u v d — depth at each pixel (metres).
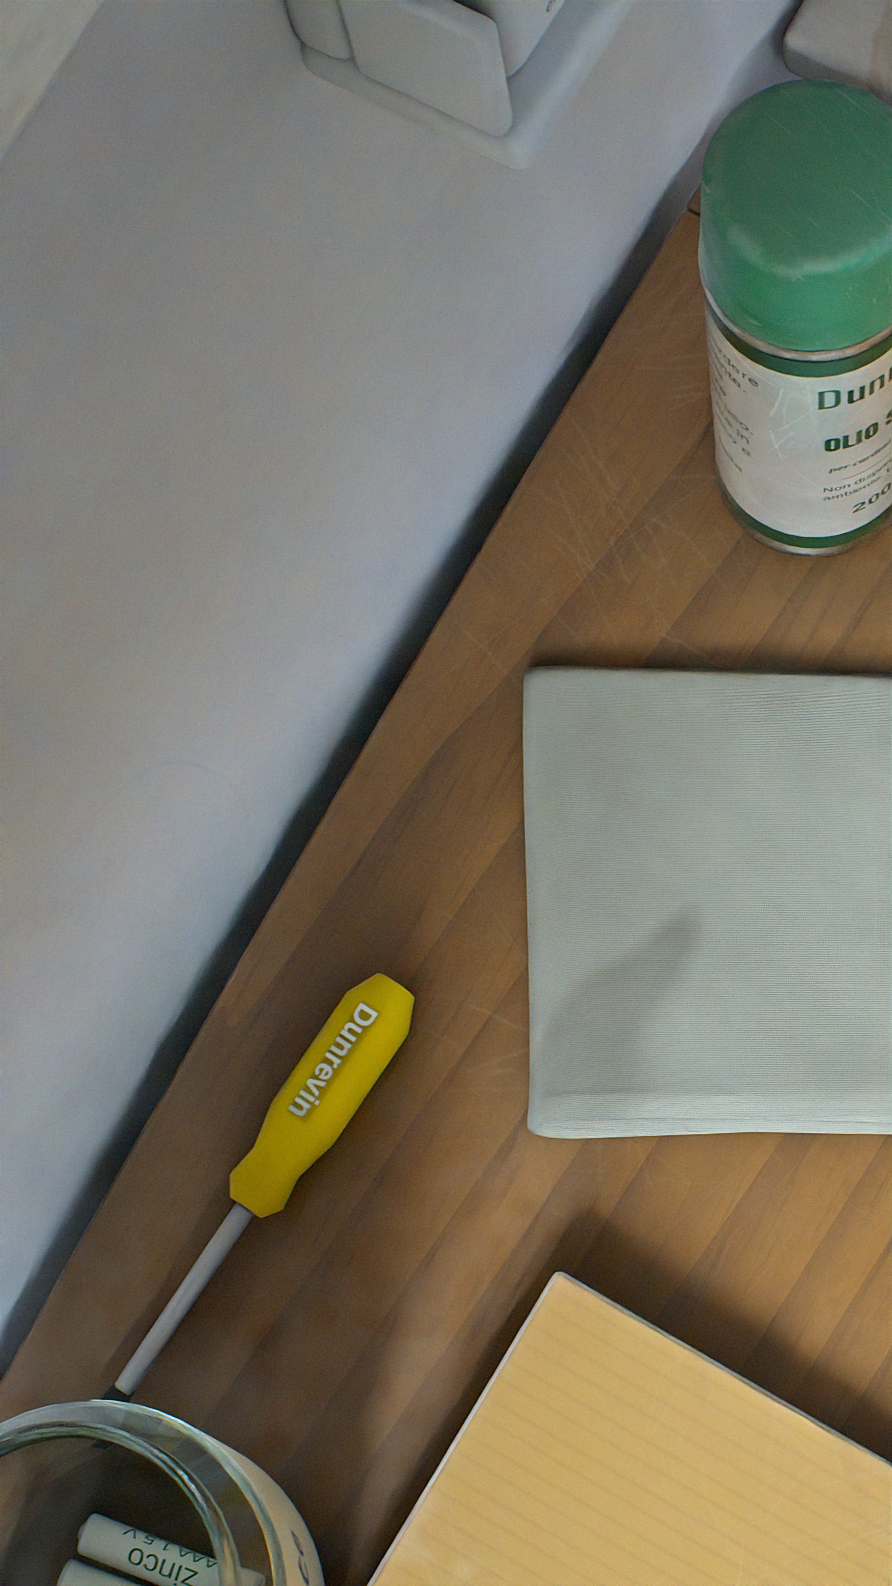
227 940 0.846
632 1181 0.808
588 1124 0.808
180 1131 0.809
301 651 0.789
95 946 0.749
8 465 0.577
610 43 0.781
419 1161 0.808
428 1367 0.797
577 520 0.848
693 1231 0.806
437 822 0.828
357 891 0.824
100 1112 0.812
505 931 0.822
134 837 0.739
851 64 0.902
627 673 0.833
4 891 0.677
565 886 0.820
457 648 0.839
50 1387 0.793
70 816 0.693
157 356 0.617
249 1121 0.810
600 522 0.848
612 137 0.821
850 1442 0.784
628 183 0.854
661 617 0.842
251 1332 0.798
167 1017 0.828
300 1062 0.802
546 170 0.784
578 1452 0.775
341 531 0.773
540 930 0.818
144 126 0.560
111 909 0.747
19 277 0.543
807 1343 0.800
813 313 0.705
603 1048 0.810
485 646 0.839
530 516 0.848
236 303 0.641
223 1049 0.814
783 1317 0.801
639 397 0.856
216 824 0.791
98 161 0.550
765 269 0.691
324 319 0.692
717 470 0.847
